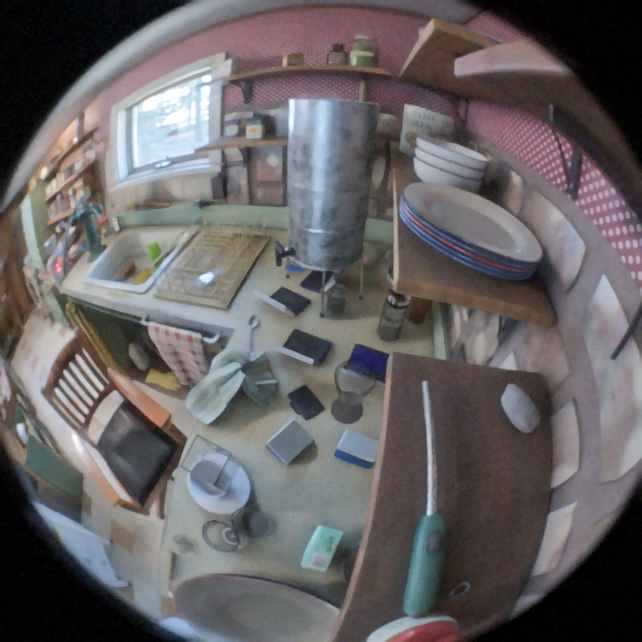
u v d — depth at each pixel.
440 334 0.770
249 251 1.076
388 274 0.944
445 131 0.587
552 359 0.263
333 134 0.495
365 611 0.103
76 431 0.691
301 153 0.549
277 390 0.695
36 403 1.081
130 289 0.898
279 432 0.578
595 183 0.136
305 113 0.468
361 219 0.703
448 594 0.104
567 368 0.225
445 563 0.136
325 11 0.357
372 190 1.021
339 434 0.627
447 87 0.449
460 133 0.689
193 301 0.869
